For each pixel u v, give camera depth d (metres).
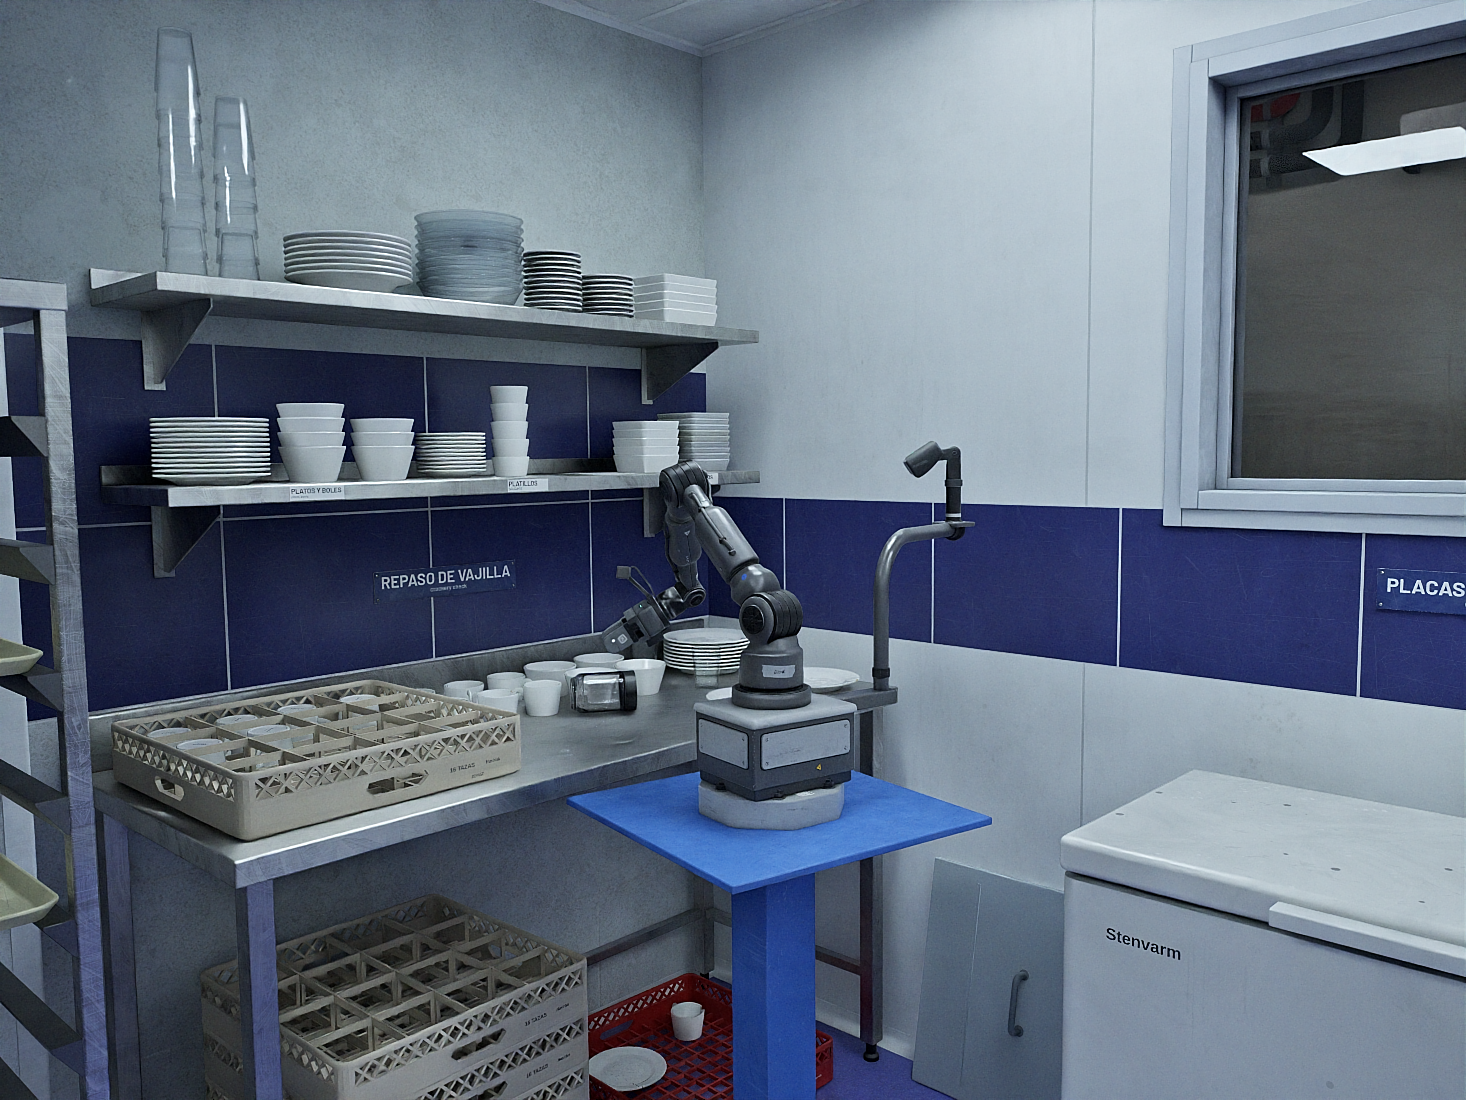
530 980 2.196
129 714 2.081
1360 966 1.532
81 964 1.267
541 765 2.062
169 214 2.115
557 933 2.861
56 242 1.984
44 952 2.027
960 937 2.644
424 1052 1.878
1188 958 1.691
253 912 1.639
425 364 2.513
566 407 2.798
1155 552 2.319
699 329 2.687
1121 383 2.343
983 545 2.586
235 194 2.200
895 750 2.790
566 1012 2.098
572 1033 2.115
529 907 2.794
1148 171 2.276
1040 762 2.526
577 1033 2.167
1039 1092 2.476
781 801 1.794
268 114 2.237
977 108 2.522
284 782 1.701
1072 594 2.448
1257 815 1.904
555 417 2.775
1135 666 2.364
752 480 2.845
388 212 2.431
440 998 2.022
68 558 1.237
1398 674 2.036
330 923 2.418
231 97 2.185
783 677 1.846
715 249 3.080
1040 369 2.463
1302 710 2.149
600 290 2.590
